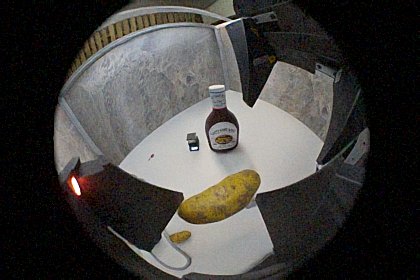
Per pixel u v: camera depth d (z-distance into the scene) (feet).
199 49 1.298
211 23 1.279
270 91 1.612
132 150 1.496
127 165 1.214
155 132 1.732
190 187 0.920
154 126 1.749
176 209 0.206
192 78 1.756
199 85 1.989
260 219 0.503
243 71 0.176
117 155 1.152
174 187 0.929
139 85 1.026
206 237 0.445
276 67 1.016
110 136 0.884
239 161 1.054
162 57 0.966
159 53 0.846
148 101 1.371
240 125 1.457
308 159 0.722
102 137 0.668
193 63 1.507
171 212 0.173
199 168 1.076
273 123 1.375
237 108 1.806
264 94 1.812
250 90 0.202
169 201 0.184
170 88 1.565
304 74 0.519
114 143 1.023
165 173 1.071
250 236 0.362
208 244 0.358
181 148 1.326
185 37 0.840
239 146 1.196
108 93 0.492
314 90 0.508
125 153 1.354
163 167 1.138
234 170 0.990
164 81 1.376
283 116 1.466
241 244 0.297
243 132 1.348
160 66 1.091
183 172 1.062
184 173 1.051
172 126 1.741
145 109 1.406
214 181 0.940
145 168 1.147
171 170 1.096
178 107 1.956
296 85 0.895
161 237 0.346
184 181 0.978
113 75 0.378
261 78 0.192
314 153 0.709
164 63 1.100
